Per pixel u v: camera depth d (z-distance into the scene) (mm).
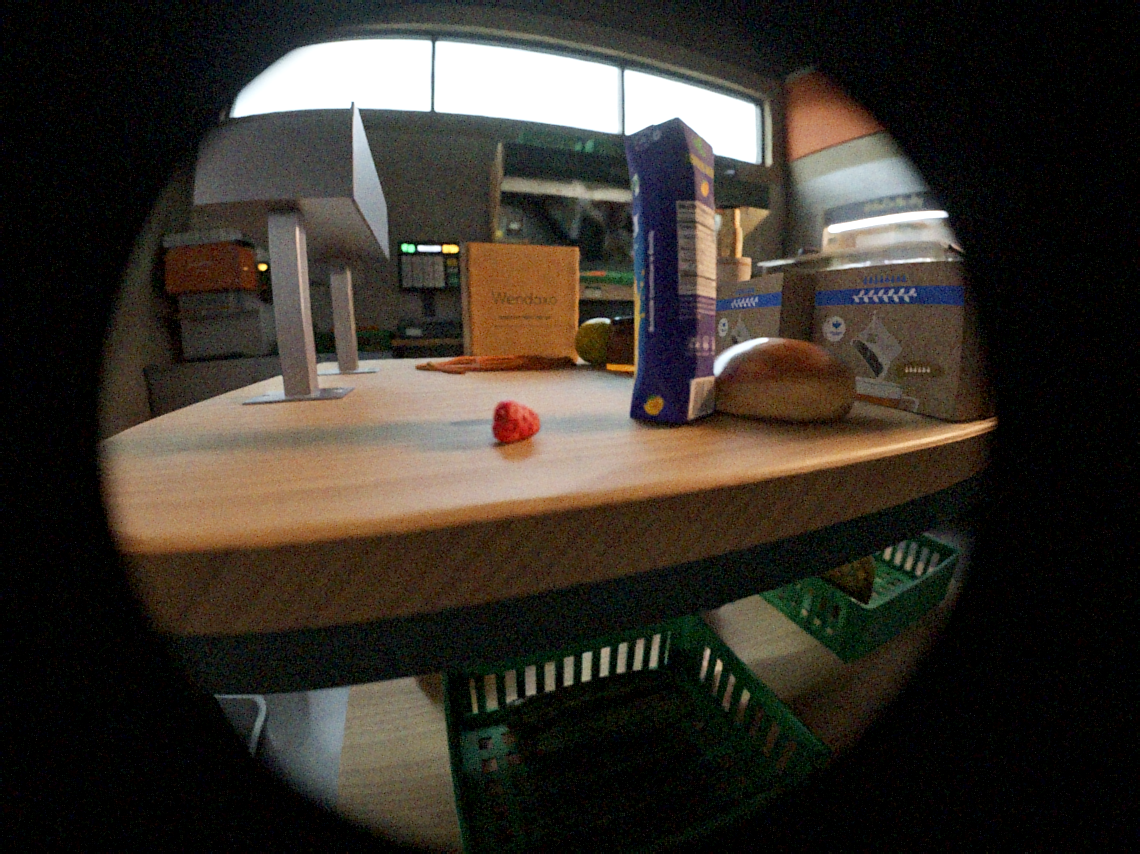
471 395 324
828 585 650
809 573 230
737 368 228
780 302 338
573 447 176
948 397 217
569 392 336
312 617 106
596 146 2309
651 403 216
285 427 217
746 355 230
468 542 115
